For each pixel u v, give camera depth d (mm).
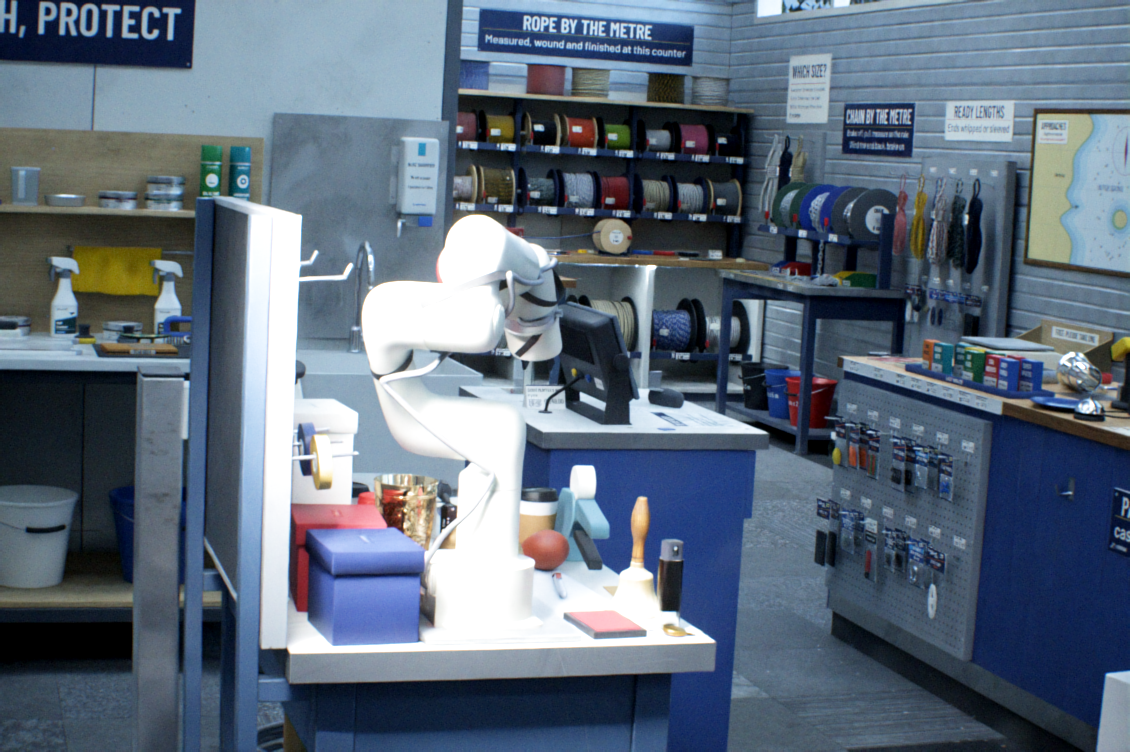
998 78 9342
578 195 11997
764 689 5486
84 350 5234
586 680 2425
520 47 12262
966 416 5274
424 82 5945
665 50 12573
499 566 2397
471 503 2394
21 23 5526
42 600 5127
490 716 2390
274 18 5771
